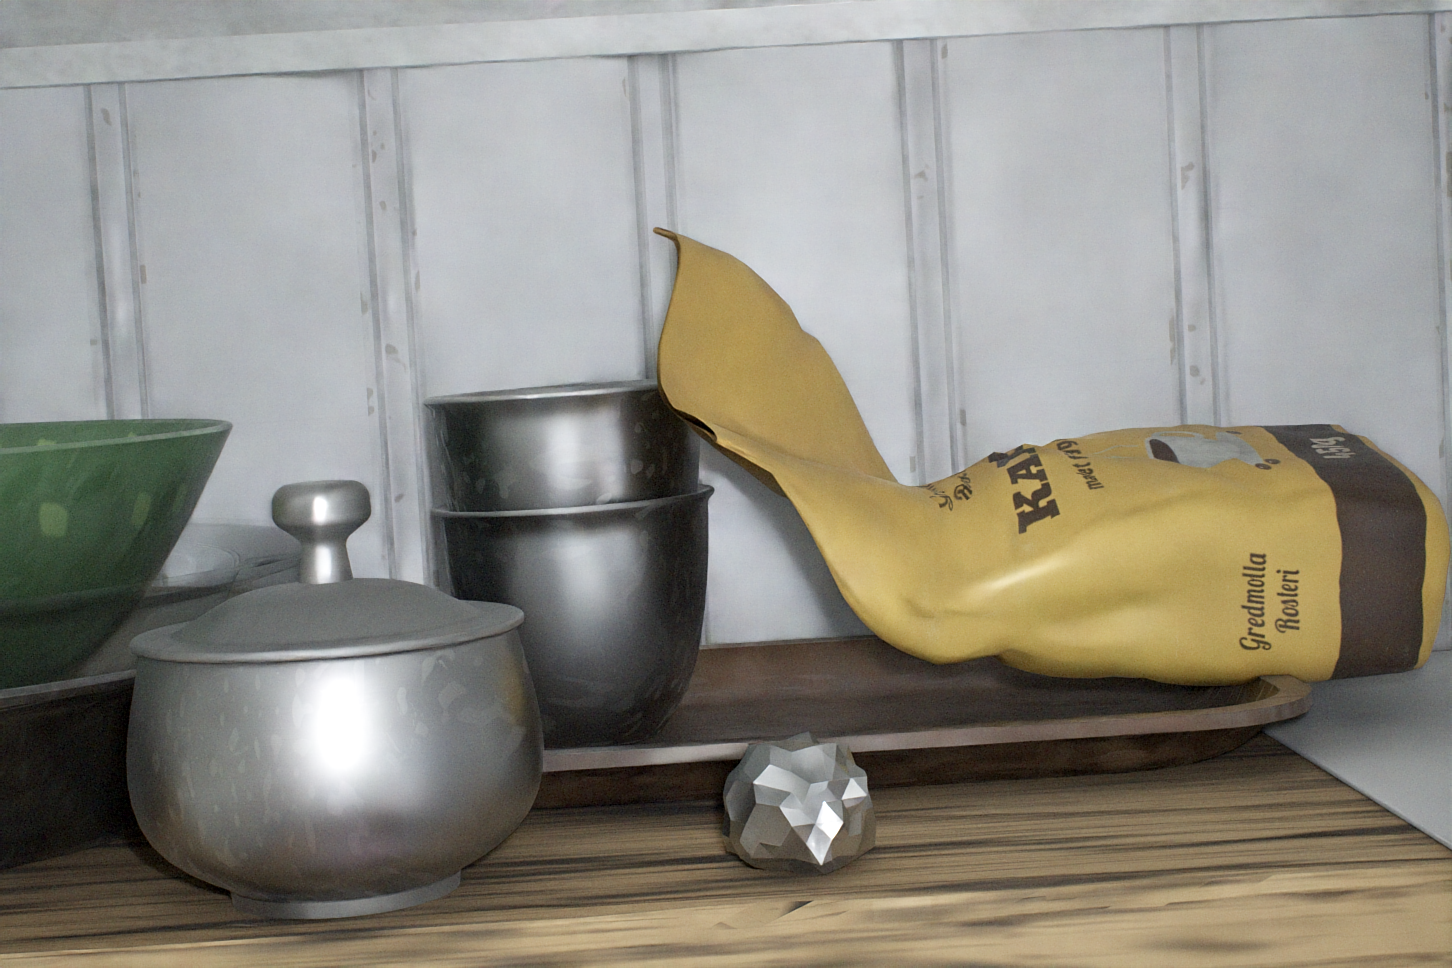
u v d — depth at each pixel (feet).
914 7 2.526
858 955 1.636
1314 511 2.125
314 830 1.605
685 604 2.207
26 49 2.496
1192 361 2.599
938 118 2.580
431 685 1.636
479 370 2.569
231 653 1.612
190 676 1.633
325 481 1.744
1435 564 2.129
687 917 1.648
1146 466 2.182
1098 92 2.575
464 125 2.553
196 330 2.553
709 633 2.591
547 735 2.207
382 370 2.573
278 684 1.609
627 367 2.575
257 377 2.558
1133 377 2.594
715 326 2.232
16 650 1.954
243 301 2.553
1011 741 1.953
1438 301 2.604
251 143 2.543
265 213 2.548
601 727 2.196
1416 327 2.600
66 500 1.895
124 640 2.397
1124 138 2.579
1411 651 2.145
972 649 2.078
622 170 2.562
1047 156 2.577
